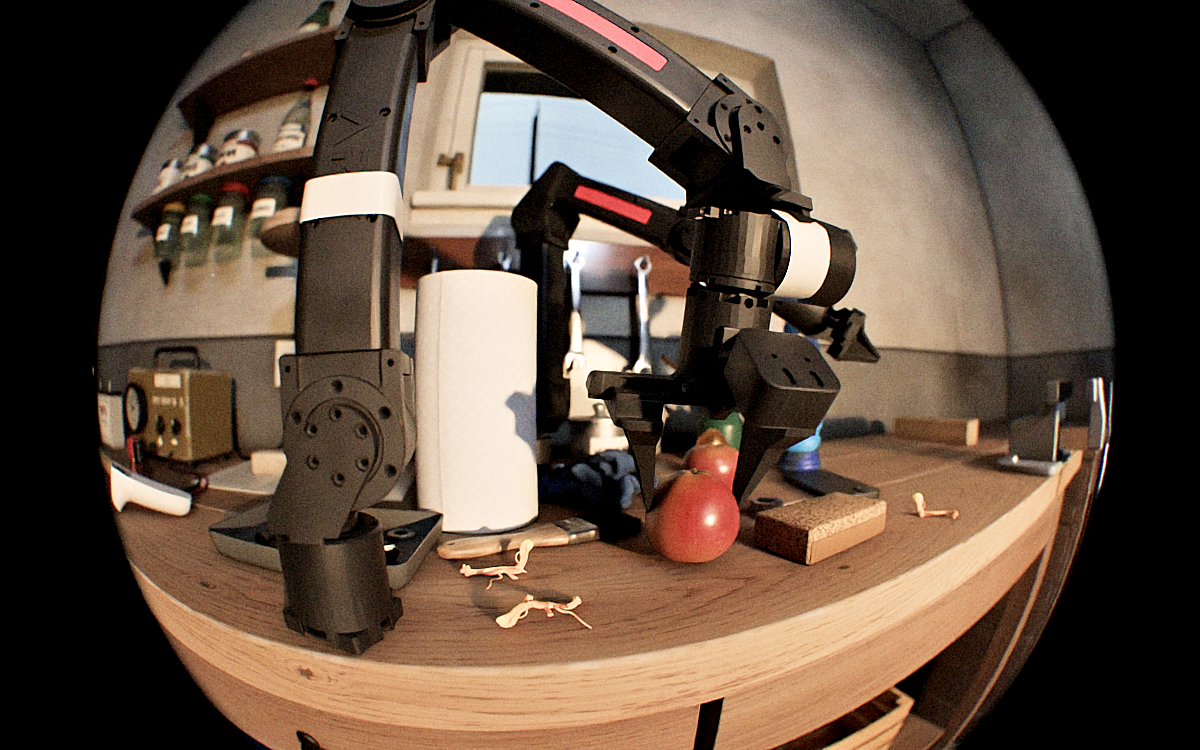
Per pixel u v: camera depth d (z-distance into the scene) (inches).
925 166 45.46
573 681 6.88
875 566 9.95
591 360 33.37
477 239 31.03
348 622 6.40
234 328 26.56
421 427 14.90
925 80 49.20
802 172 39.16
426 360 14.81
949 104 50.83
